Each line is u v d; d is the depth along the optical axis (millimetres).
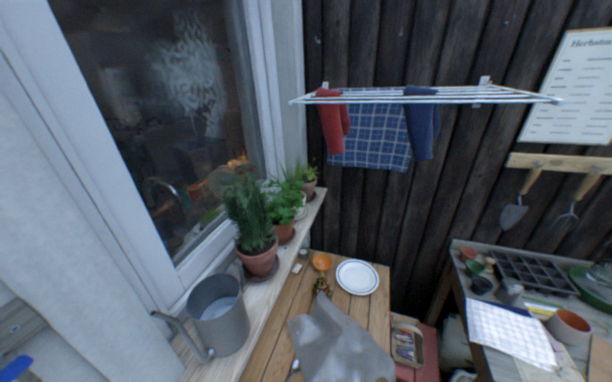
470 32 726
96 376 323
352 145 940
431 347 1032
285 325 868
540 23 665
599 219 848
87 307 292
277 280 670
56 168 315
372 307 915
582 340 690
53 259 254
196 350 425
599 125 720
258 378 723
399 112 825
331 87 951
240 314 482
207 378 463
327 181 1182
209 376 466
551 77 706
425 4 731
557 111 739
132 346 358
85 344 295
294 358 768
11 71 267
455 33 739
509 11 674
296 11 806
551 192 862
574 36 650
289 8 797
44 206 242
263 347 803
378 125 864
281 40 856
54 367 276
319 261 1126
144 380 387
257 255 624
